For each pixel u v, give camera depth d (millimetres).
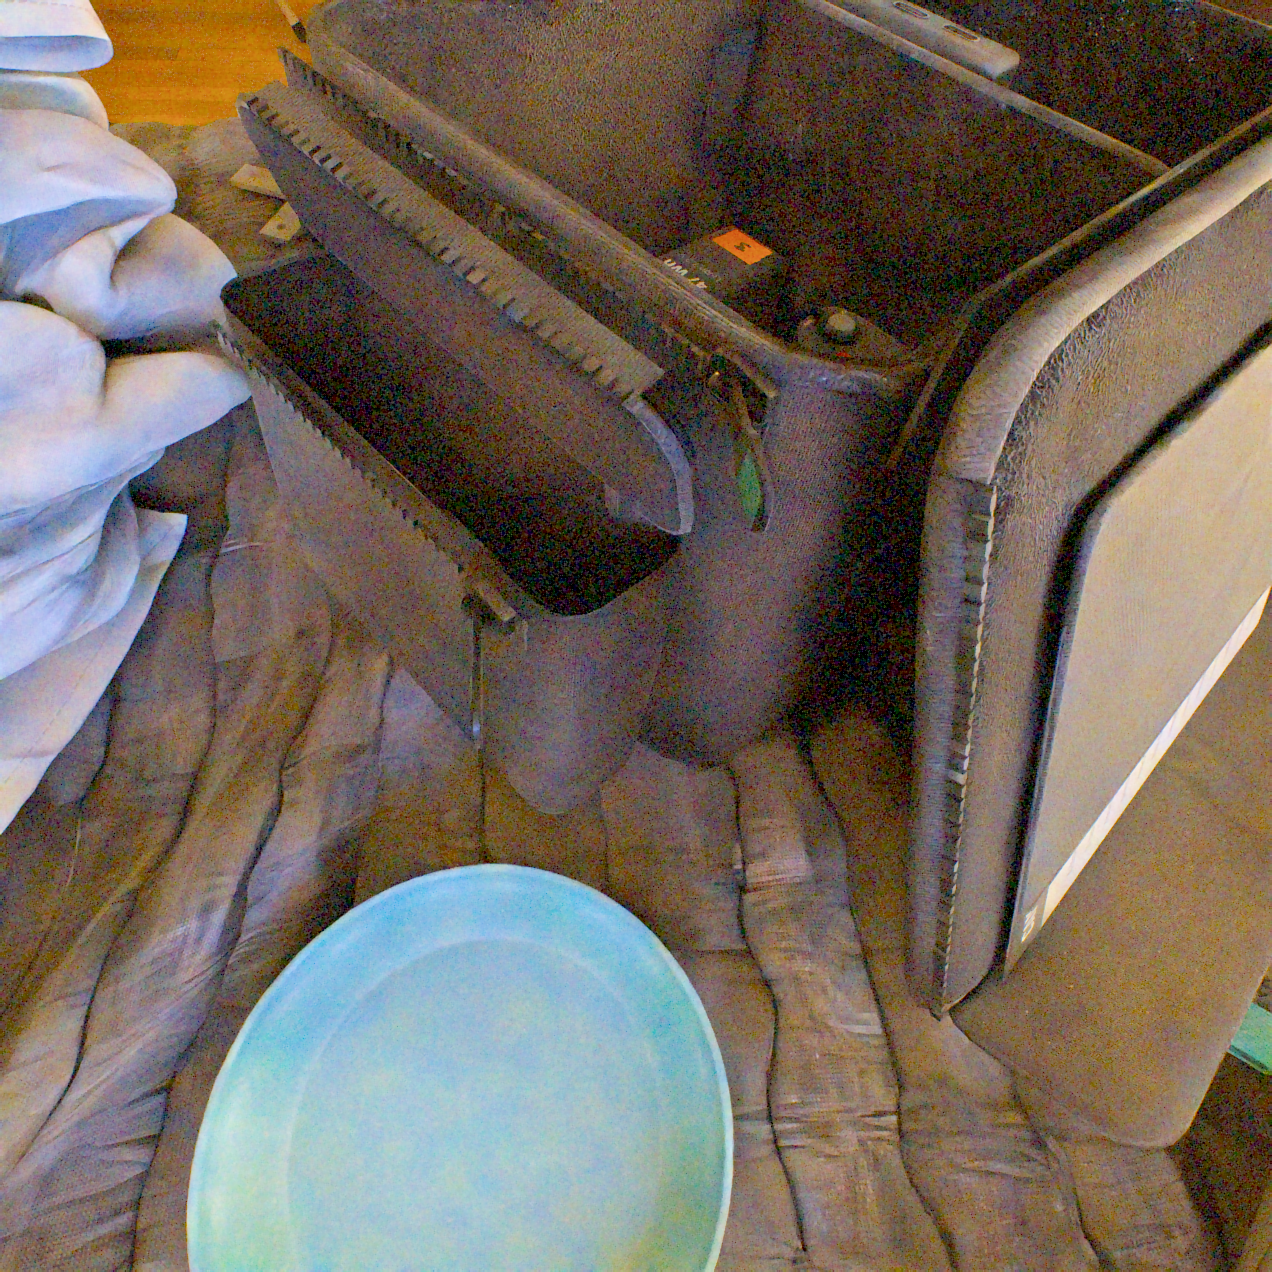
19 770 270
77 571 291
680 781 319
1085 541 161
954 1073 266
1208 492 211
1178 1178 256
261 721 311
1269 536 297
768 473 130
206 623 345
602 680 205
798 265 370
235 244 481
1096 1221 250
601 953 270
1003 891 230
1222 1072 273
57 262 290
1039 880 239
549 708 208
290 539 370
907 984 233
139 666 334
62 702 294
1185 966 251
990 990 255
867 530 209
